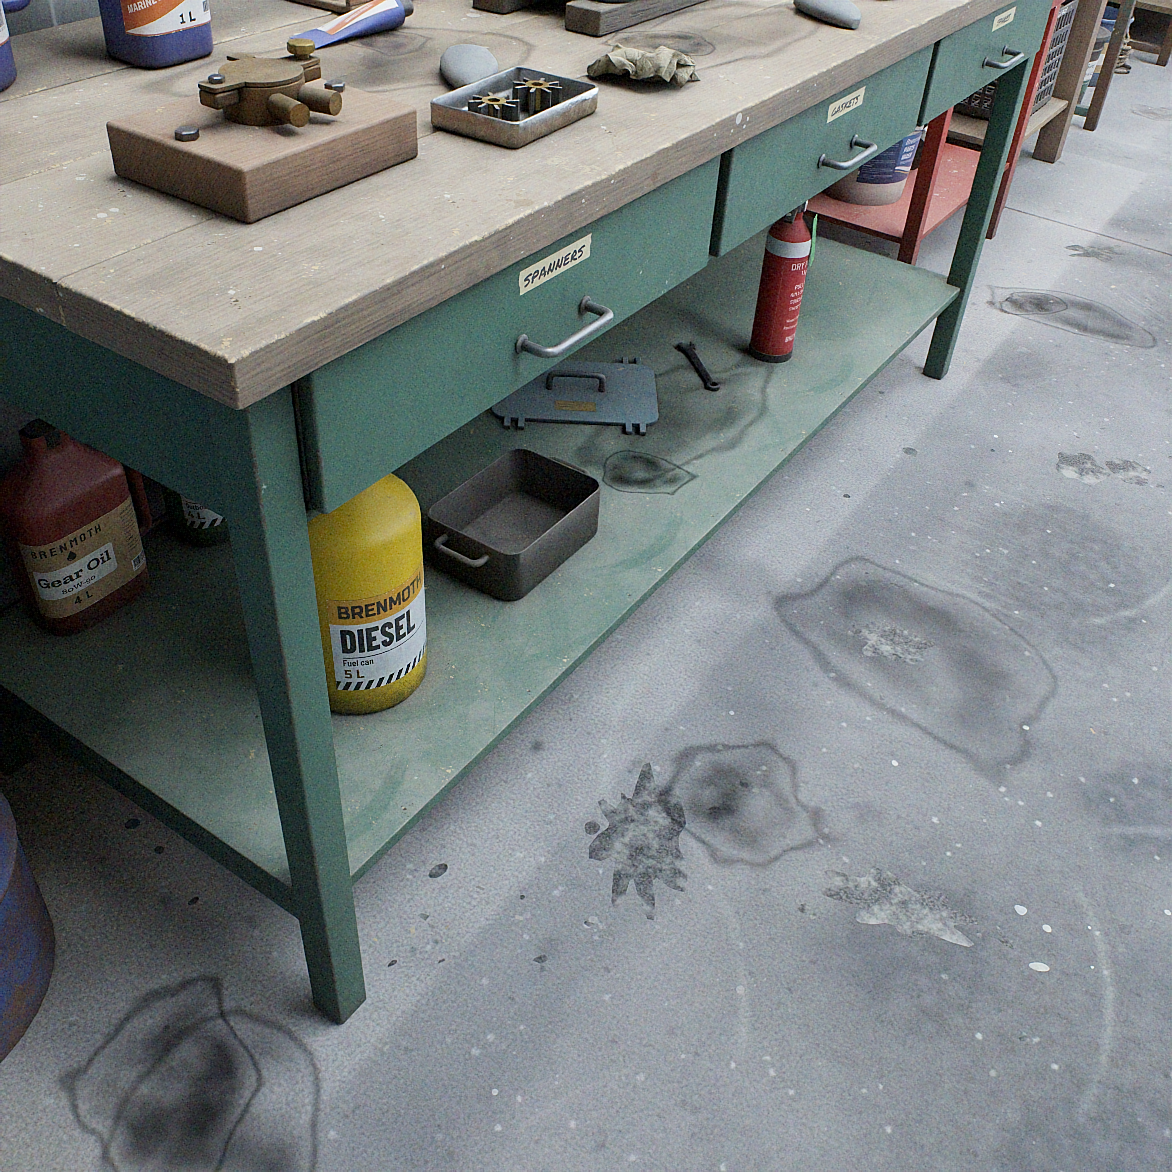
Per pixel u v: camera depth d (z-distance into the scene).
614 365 2.072
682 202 1.179
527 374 1.061
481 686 1.448
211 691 1.413
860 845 1.568
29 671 1.419
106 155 0.984
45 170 0.956
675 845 1.549
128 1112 1.229
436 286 0.874
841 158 1.497
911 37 1.497
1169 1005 1.403
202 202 0.901
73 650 1.452
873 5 1.563
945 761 1.695
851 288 2.399
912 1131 1.266
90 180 0.940
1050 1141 1.265
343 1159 1.207
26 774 1.573
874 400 2.487
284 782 1.070
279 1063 1.283
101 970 1.356
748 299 2.328
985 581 2.028
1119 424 2.476
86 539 1.414
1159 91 4.504
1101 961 1.447
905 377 2.574
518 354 1.035
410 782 1.323
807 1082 1.304
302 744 1.024
